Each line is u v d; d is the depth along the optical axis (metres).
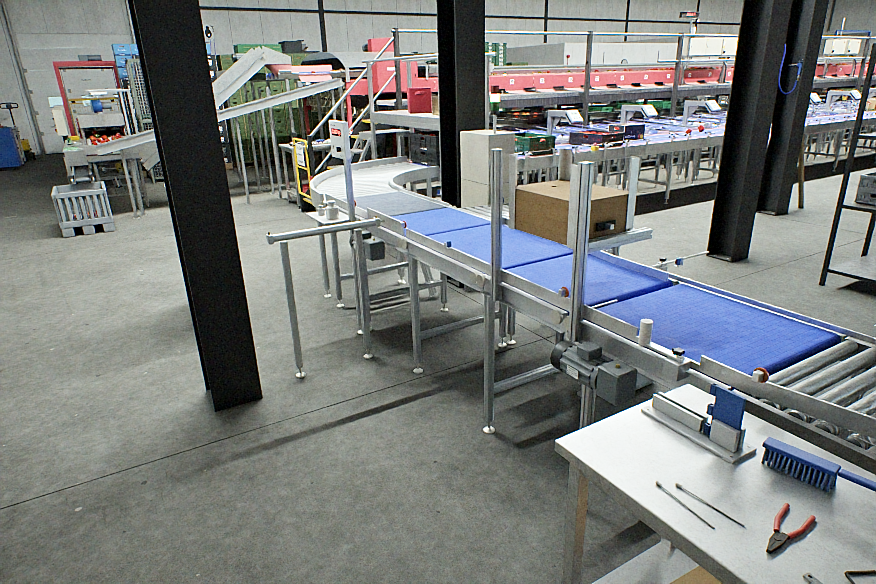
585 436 1.548
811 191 8.758
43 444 3.088
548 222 2.338
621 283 2.642
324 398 3.456
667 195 8.162
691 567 1.843
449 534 2.404
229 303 3.199
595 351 2.126
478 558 2.280
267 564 2.280
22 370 3.905
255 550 2.350
